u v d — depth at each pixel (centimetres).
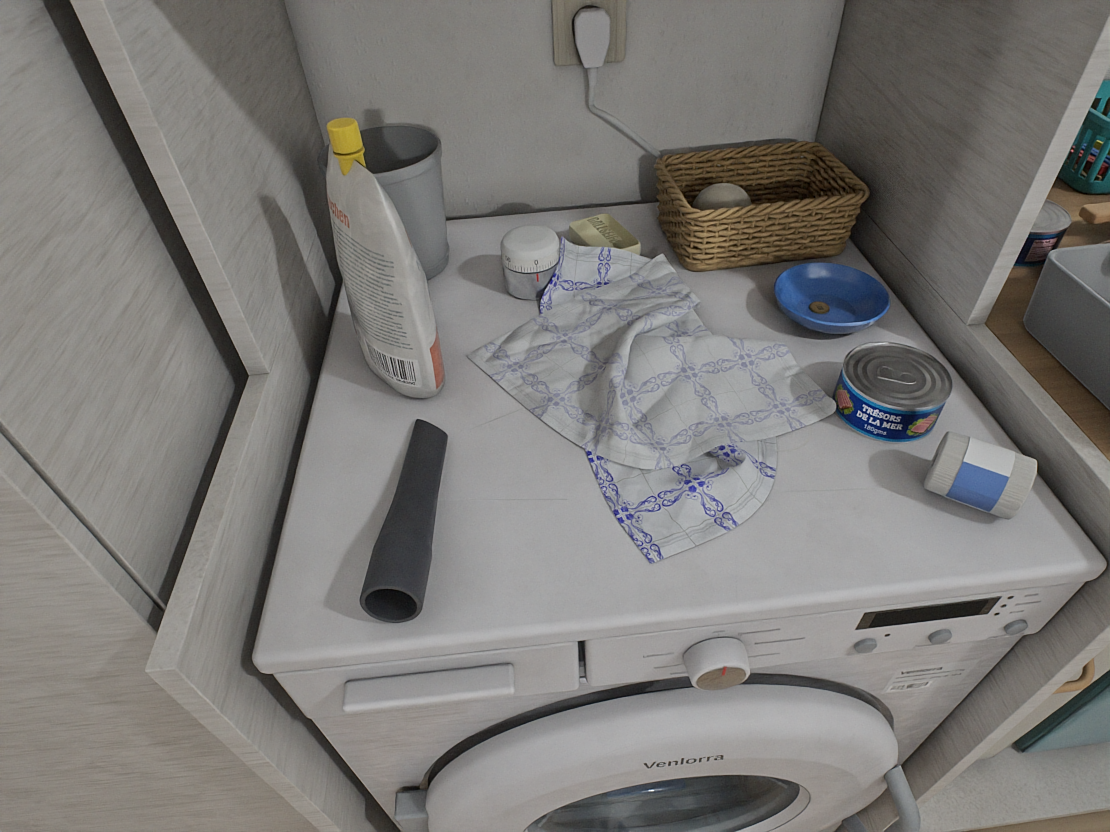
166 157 42.8
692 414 55.9
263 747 47.6
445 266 76.4
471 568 47.7
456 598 46.1
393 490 53.2
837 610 46.1
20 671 44.9
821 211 69.7
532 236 68.6
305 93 73.7
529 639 44.7
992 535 47.7
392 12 70.9
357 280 53.8
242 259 52.5
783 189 82.1
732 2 73.2
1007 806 103.0
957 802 103.8
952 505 49.7
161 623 39.6
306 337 66.3
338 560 48.7
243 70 56.2
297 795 53.8
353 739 56.7
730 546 48.1
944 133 59.7
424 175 66.6
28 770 56.6
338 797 61.9
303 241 68.2
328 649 43.9
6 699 47.4
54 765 56.3
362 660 44.6
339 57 73.4
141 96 40.1
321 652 43.8
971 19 54.6
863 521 49.1
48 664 44.5
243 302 51.9
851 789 65.0
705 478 51.1
